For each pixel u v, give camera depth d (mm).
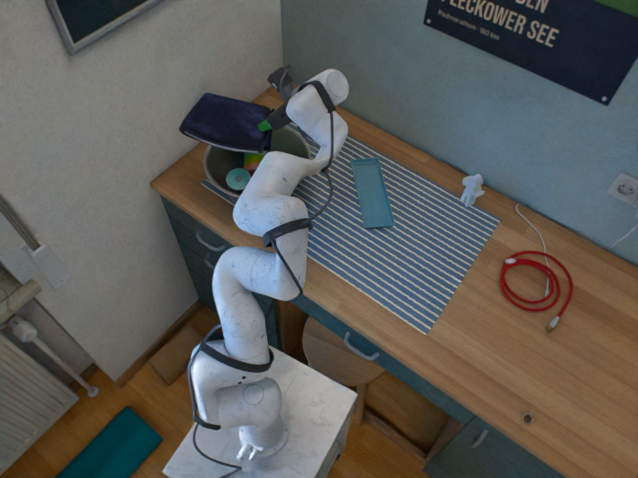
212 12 1417
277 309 1717
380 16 1430
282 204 926
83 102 1230
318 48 1665
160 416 2022
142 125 1428
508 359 1279
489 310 1353
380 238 1470
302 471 1280
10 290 1364
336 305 1351
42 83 1118
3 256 1276
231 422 1064
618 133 1228
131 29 1231
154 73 1364
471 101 1432
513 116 1380
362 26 1493
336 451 1772
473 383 1244
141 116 1407
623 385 1249
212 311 2276
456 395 1227
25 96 1101
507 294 1371
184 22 1355
